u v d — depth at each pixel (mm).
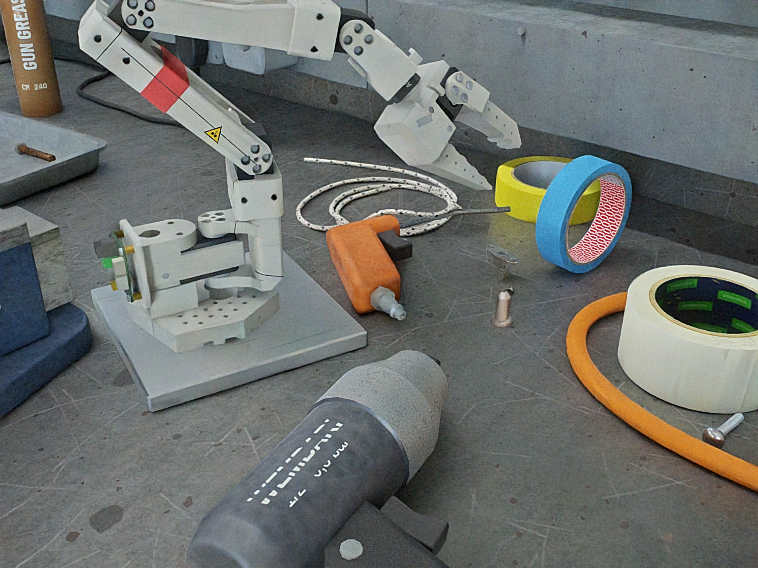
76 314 606
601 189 722
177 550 438
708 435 506
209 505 468
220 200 843
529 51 761
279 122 1061
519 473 491
